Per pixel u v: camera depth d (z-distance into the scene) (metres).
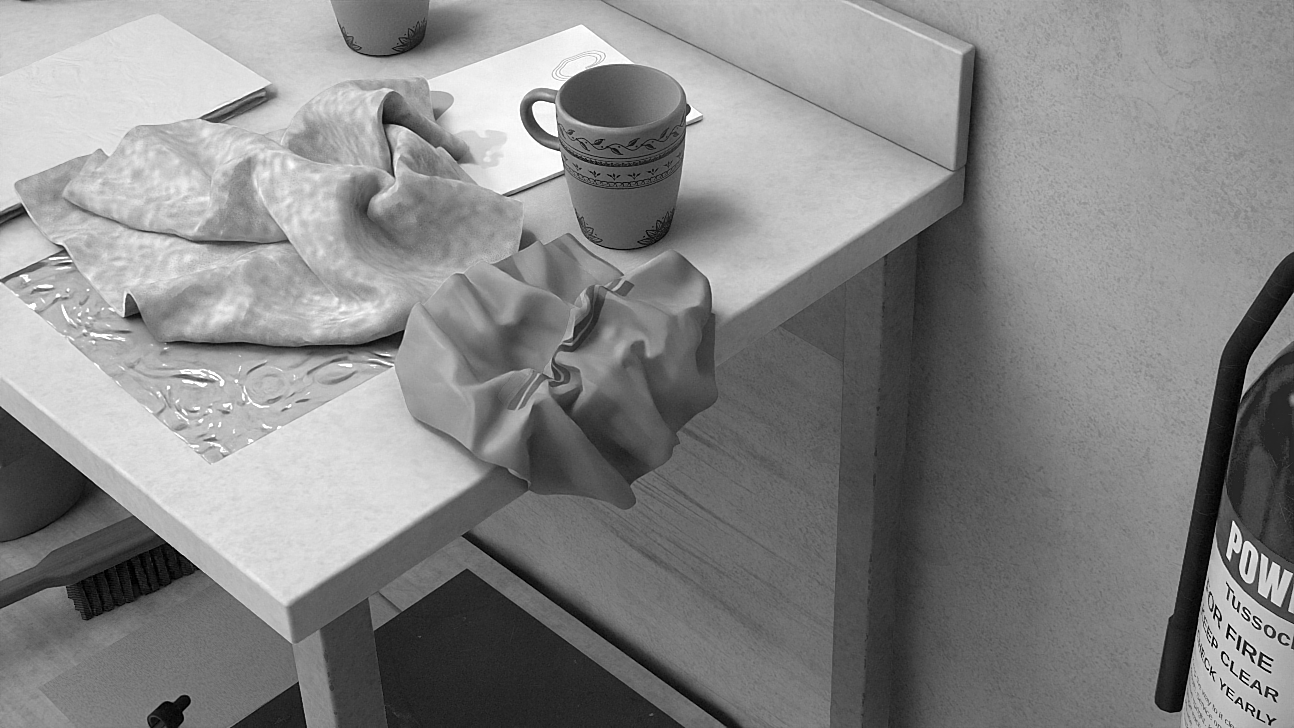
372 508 1.199
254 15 1.622
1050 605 1.603
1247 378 1.360
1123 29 1.302
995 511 1.598
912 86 1.428
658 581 1.993
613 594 2.064
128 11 1.631
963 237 1.487
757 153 1.462
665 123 1.321
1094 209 1.387
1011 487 1.573
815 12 1.462
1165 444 1.439
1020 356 1.501
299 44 1.587
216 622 2.083
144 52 1.560
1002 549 1.613
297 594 1.149
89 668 2.041
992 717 1.720
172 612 2.095
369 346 1.310
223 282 1.316
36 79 1.535
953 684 1.737
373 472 1.222
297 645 1.240
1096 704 1.618
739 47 1.535
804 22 1.474
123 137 1.474
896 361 1.533
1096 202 1.383
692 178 1.441
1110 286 1.409
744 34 1.524
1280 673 1.211
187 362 1.302
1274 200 1.280
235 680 2.024
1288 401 1.149
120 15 1.626
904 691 1.791
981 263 1.486
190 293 1.308
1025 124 1.396
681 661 2.031
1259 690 1.229
